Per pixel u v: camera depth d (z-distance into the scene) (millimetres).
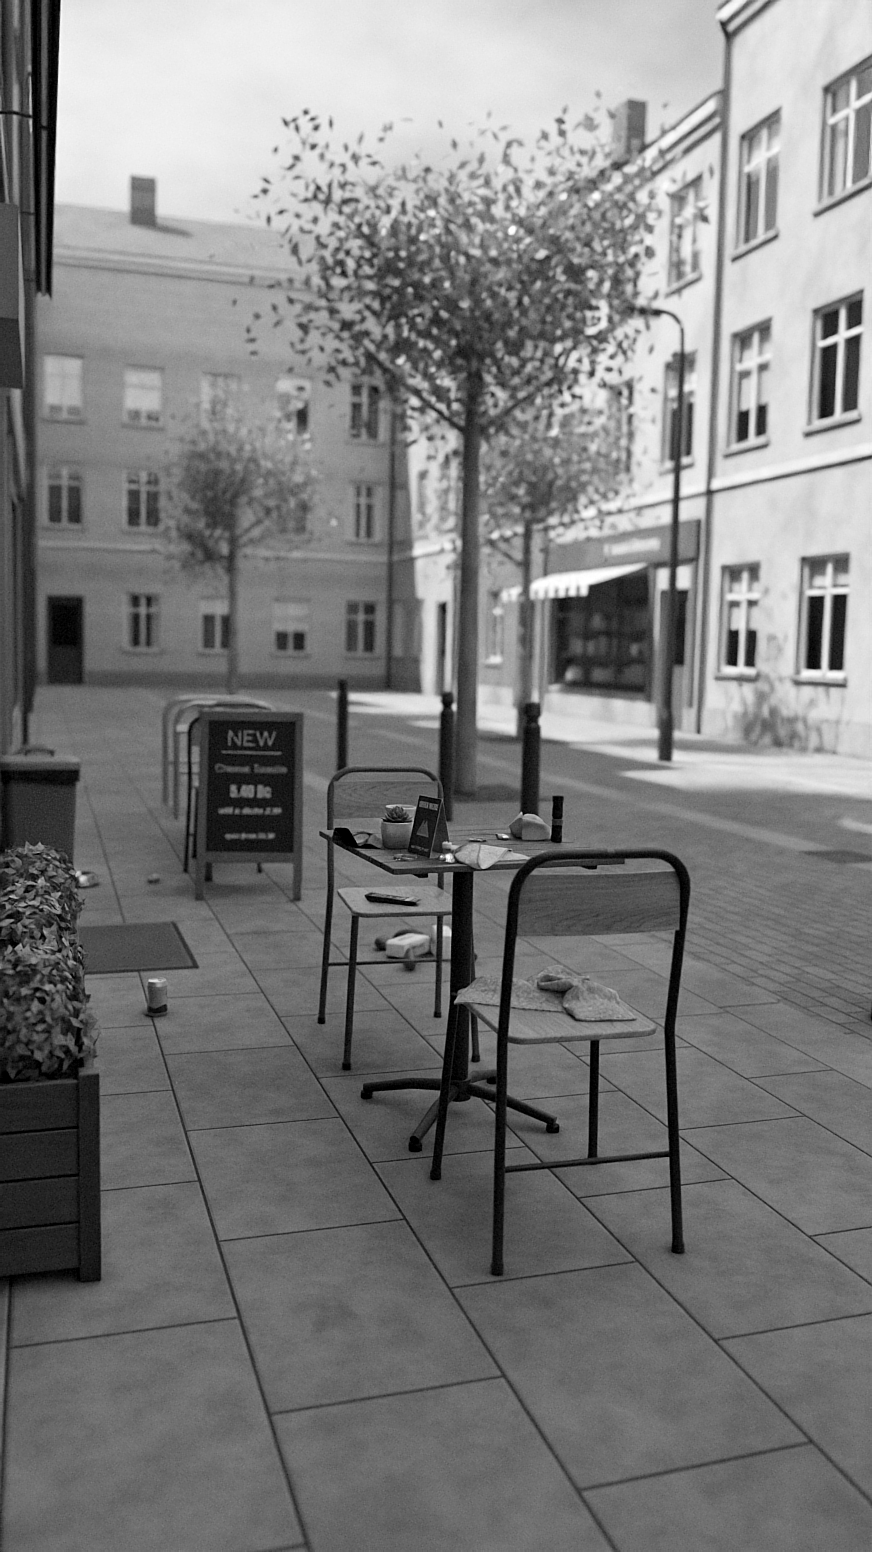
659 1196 2774
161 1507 1723
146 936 5085
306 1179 2818
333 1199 2719
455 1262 2451
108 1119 3141
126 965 4625
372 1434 1901
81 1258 2323
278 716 6021
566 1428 1928
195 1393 1994
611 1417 1958
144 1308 2248
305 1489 1770
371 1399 1991
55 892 3447
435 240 10898
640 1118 3242
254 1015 4064
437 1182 2820
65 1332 2160
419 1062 3642
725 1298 2334
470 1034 3921
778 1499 1770
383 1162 2924
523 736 7219
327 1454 1850
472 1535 1685
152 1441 1868
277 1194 2737
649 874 2416
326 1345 2144
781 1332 2218
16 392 9371
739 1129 3180
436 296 9946
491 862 2879
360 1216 2641
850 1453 1878
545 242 9490
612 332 9749
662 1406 1990
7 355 4541
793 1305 2313
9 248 3991
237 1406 1963
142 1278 2355
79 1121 2295
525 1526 1705
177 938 5071
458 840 3216
